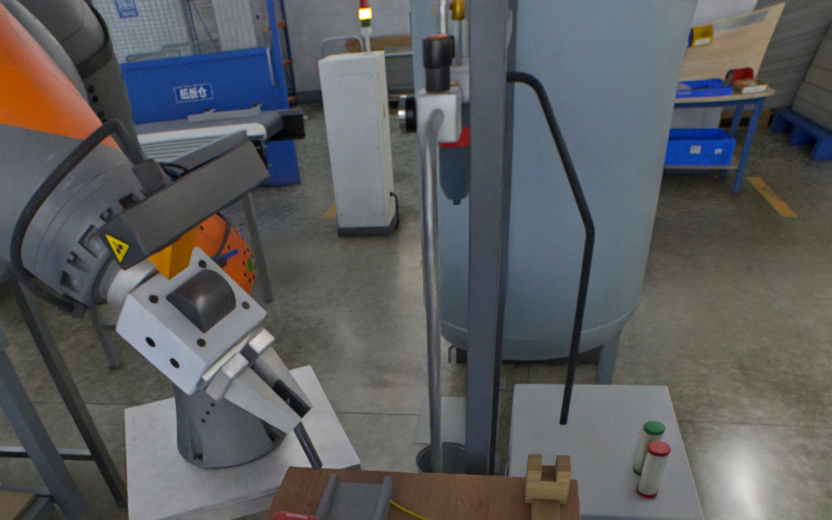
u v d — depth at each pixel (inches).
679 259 135.86
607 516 47.99
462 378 106.65
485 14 24.29
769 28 157.02
